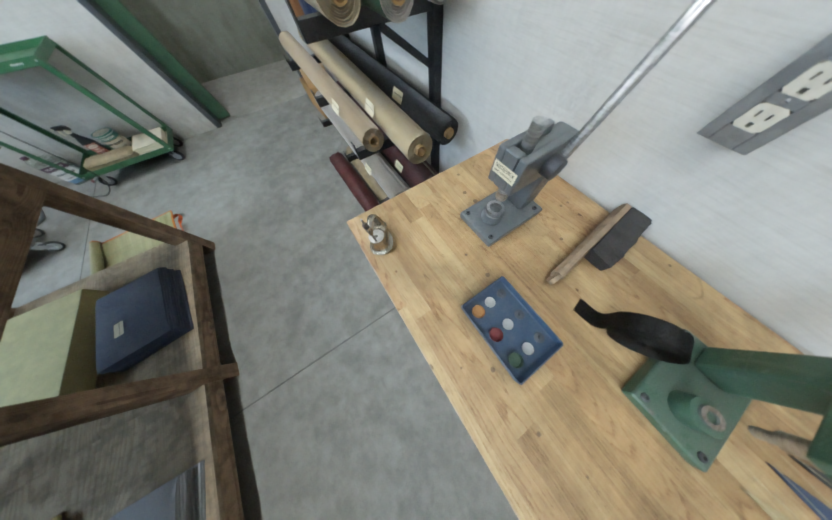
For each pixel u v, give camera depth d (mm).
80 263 1442
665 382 298
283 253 1438
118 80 1615
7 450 840
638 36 307
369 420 994
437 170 1142
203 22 2305
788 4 213
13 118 1465
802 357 230
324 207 1623
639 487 264
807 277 297
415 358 1114
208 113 2042
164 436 849
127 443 841
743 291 363
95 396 648
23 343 941
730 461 273
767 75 242
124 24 1527
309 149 1961
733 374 266
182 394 886
